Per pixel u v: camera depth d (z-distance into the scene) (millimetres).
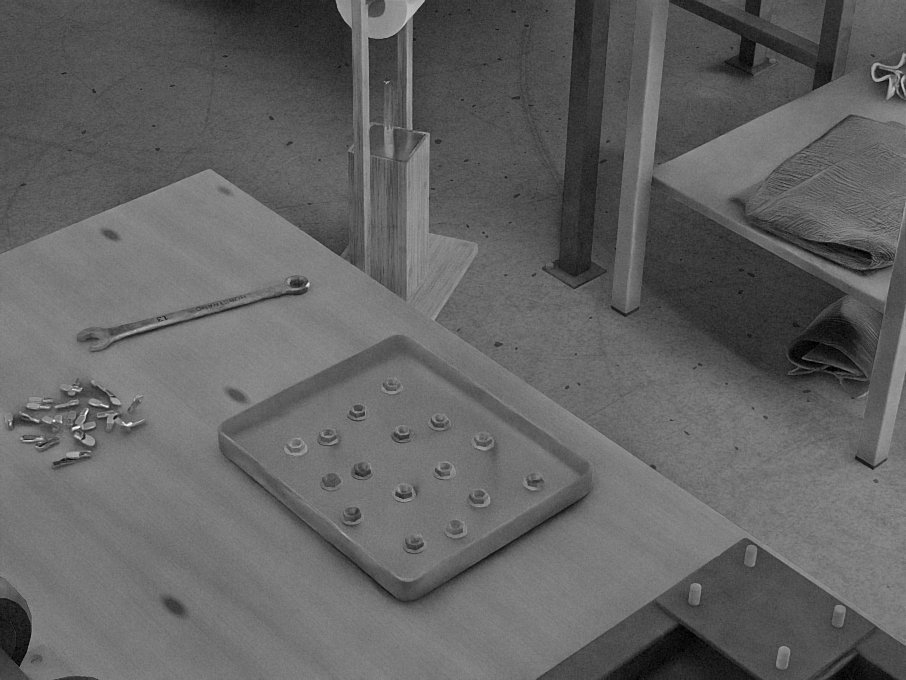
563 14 3867
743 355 2893
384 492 1404
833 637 1239
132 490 1407
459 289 3029
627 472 1434
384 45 3737
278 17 3833
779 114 3002
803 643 1234
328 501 1394
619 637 1243
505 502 1397
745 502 2607
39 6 3856
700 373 2853
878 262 2590
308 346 1562
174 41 3736
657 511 1397
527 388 1519
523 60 3694
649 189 2845
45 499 1397
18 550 1350
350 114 3502
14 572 1331
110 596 1313
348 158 2845
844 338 2810
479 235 3164
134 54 3687
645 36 2672
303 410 1484
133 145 3394
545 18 3850
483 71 3653
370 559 1317
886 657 1232
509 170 3343
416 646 1278
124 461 1434
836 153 2882
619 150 3408
